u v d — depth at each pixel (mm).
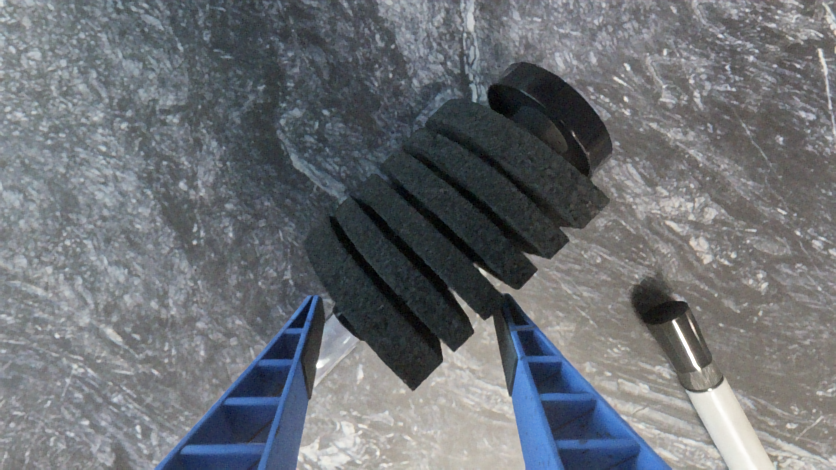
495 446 203
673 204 202
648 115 201
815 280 205
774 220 204
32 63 194
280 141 197
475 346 201
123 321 197
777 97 203
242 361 199
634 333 203
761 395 205
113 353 198
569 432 123
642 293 203
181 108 196
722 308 204
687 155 202
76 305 197
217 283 198
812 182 204
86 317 197
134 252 197
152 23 195
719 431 190
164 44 195
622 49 200
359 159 199
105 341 197
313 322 145
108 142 196
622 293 203
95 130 195
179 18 195
